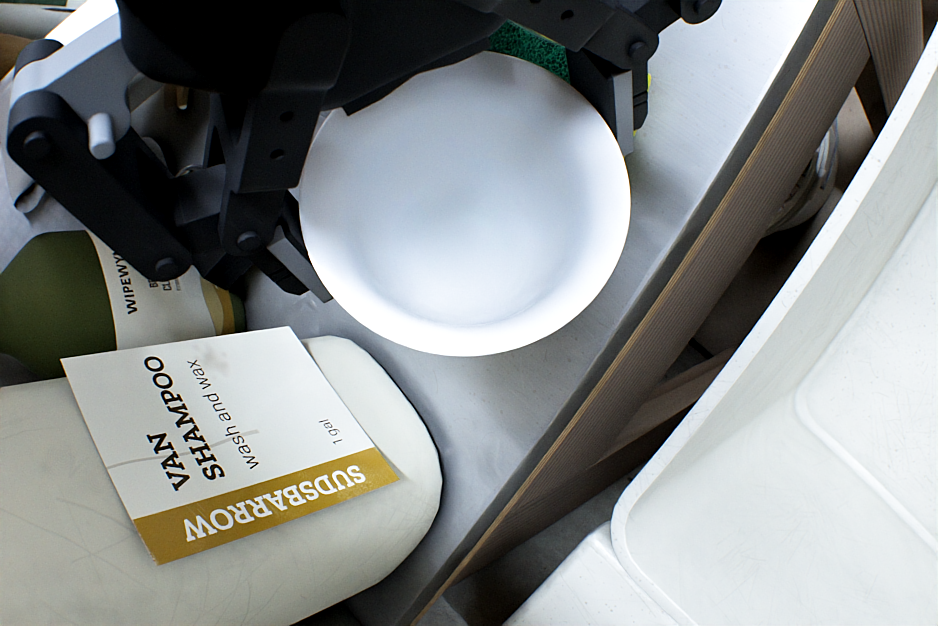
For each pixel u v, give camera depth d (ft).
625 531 1.058
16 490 0.626
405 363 1.133
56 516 0.629
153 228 0.418
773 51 0.710
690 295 1.216
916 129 0.796
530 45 0.820
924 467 1.537
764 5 0.705
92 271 1.164
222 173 0.476
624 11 0.417
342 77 0.384
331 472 0.903
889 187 0.891
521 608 1.211
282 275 0.557
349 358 1.116
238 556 0.776
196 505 0.745
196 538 0.712
